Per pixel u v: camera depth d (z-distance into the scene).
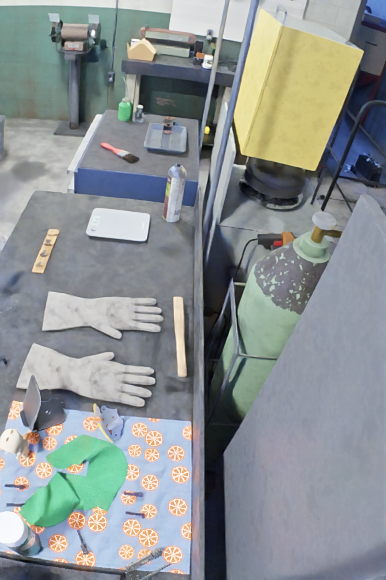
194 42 3.469
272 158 1.529
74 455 0.892
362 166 4.043
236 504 0.785
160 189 1.780
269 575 0.532
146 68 3.077
